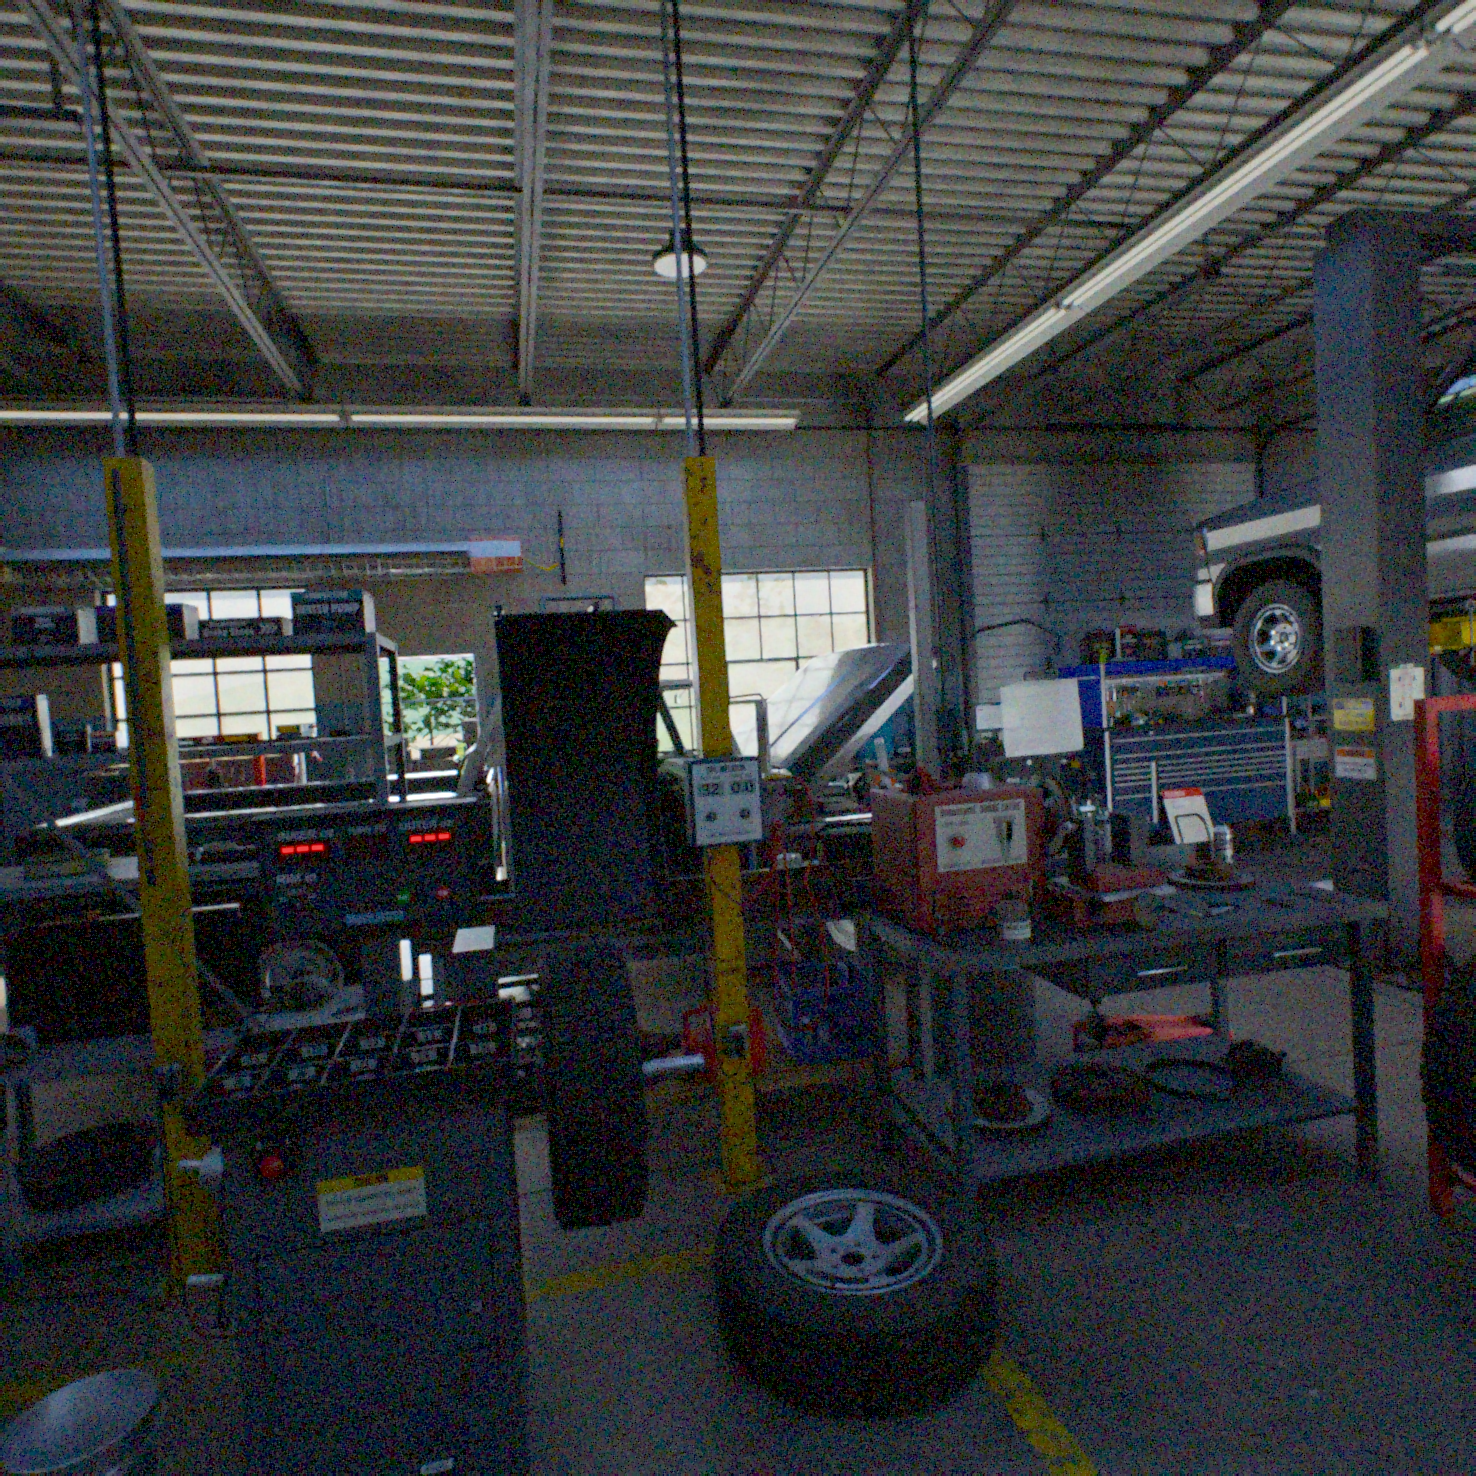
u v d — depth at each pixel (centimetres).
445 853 225.9
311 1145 188.9
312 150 497.3
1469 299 802.0
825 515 885.9
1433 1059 261.0
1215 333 700.2
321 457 786.2
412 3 394.7
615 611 227.6
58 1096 430.4
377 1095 185.8
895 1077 394.4
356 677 796.6
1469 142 554.6
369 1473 193.2
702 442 308.9
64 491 744.5
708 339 783.2
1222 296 764.6
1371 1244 264.7
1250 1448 198.6
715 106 480.9
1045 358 882.4
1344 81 392.6
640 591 848.7
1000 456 925.1
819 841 365.2
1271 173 451.2
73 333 661.0
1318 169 580.2
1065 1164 276.3
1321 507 504.0
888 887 311.0
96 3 267.2
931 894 289.4
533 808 278.6
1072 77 475.6
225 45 418.2
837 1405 212.4
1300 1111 297.5
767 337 652.4
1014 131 519.0
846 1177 273.1
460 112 470.7
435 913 225.7
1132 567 954.6
